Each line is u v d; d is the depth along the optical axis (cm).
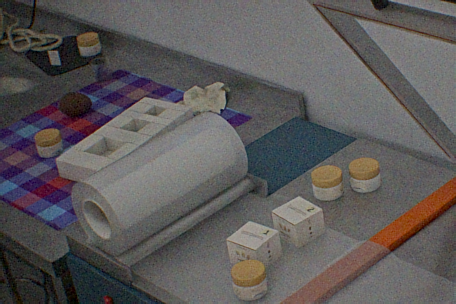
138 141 236.7
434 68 216.5
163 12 273.5
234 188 211.3
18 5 320.3
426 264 187.7
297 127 236.4
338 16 165.6
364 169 207.8
